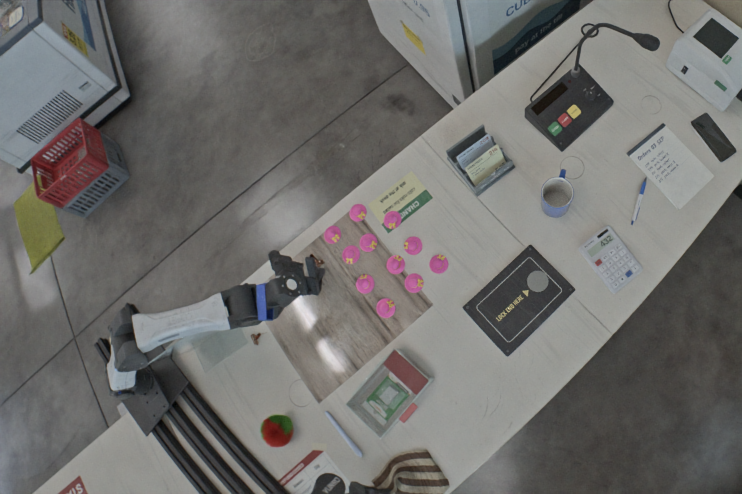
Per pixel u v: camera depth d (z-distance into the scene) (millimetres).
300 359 936
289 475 795
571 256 1093
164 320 655
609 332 1001
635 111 1302
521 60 1382
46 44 1665
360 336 975
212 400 862
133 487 721
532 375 949
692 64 1271
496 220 1136
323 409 883
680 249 1103
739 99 1250
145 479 737
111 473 727
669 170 1204
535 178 1195
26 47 1582
